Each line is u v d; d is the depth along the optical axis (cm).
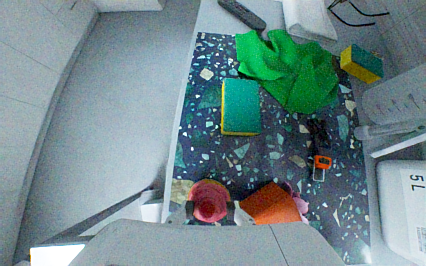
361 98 24.5
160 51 132.9
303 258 6.8
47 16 91.3
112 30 141.3
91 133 111.2
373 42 29.0
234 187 20.0
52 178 100.5
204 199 14.3
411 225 14.3
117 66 128.3
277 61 24.4
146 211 69.8
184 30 140.7
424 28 21.8
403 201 15.6
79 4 115.6
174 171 20.4
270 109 23.0
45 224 91.1
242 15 27.0
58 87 116.9
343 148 21.7
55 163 103.7
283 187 16.2
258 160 21.0
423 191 13.8
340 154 21.4
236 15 27.6
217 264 6.8
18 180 86.1
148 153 108.6
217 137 21.7
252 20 26.7
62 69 114.0
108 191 100.2
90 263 6.0
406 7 24.5
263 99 23.4
